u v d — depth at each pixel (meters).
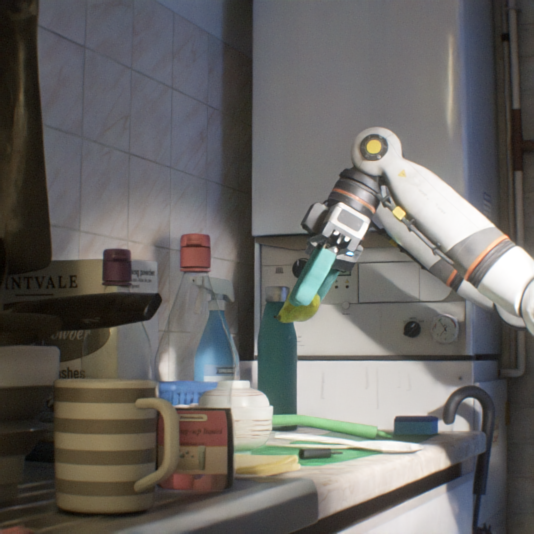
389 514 1.377
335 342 2.093
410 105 2.029
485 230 1.326
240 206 2.283
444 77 2.014
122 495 0.783
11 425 0.820
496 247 1.315
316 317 2.112
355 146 1.389
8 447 0.819
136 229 1.876
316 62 2.108
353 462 1.313
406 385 2.016
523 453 2.234
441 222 1.339
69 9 1.689
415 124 2.024
